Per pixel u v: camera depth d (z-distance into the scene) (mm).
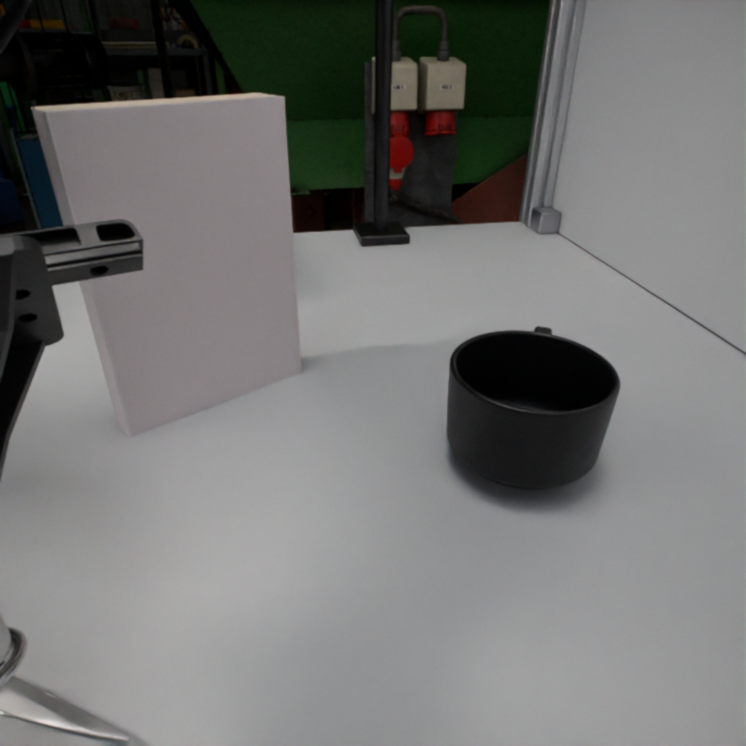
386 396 403
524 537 292
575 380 340
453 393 307
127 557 278
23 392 192
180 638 242
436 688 224
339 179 1478
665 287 547
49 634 243
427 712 216
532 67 1372
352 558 279
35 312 190
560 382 349
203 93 3959
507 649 239
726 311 477
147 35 3727
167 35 3749
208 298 355
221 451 349
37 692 215
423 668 231
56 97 1373
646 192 561
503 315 519
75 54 1354
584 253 667
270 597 260
